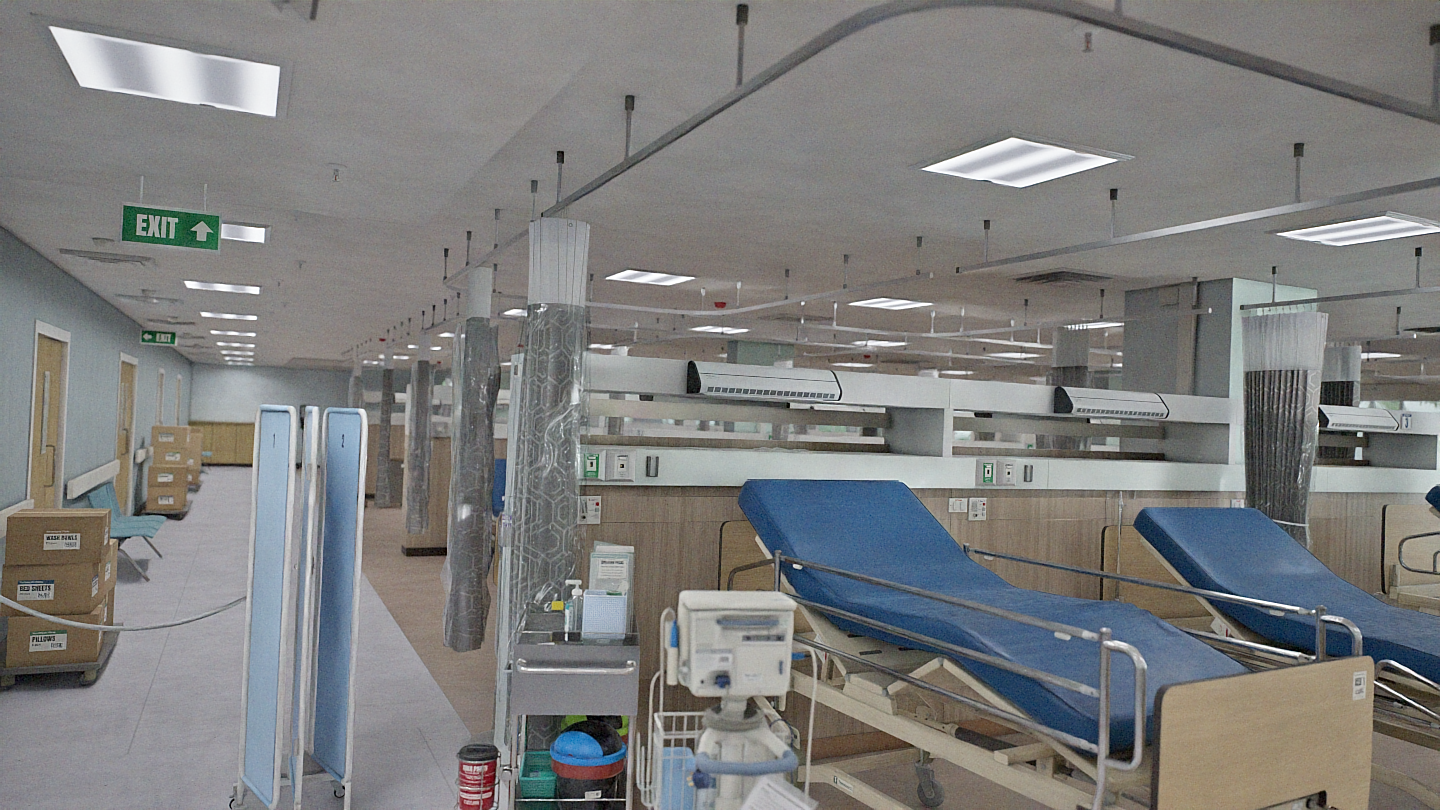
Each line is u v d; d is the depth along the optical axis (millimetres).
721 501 4594
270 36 2522
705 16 2577
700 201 4758
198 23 2454
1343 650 4064
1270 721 2618
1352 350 7581
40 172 4186
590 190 3614
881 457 4936
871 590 3691
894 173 4085
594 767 3220
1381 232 4775
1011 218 4850
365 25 2423
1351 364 7577
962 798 4387
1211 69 2799
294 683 4021
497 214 5126
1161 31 2013
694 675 2326
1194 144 3514
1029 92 3049
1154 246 5407
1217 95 3007
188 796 4056
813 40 2150
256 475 3809
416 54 2607
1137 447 6938
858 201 4620
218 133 3459
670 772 2408
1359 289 6588
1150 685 2873
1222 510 5270
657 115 3435
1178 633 3315
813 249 5933
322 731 3957
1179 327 6612
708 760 2196
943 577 3948
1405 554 6209
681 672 2375
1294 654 3080
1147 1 2381
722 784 2390
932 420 5191
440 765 4528
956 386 5139
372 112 3137
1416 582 6259
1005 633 3058
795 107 3287
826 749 4844
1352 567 6659
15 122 3425
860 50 2765
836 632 3701
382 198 4424
